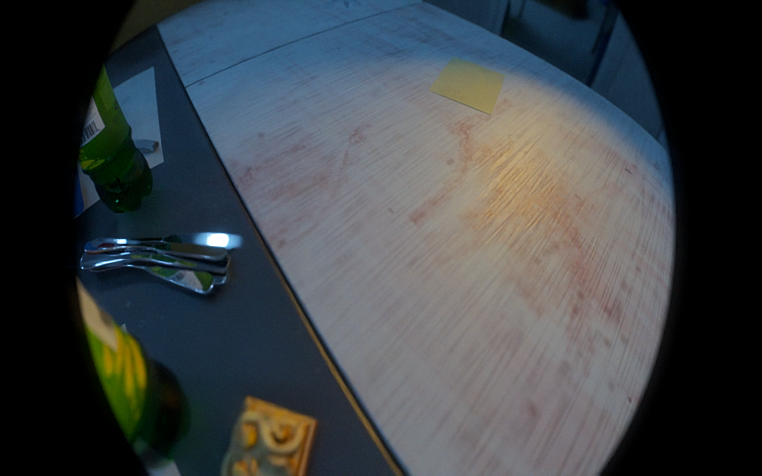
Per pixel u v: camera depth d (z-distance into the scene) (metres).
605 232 0.266
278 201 0.275
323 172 0.300
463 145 0.333
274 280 0.227
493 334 0.207
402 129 0.347
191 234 0.246
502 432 0.170
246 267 0.233
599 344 0.201
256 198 0.276
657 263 0.245
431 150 0.326
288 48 0.476
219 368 0.187
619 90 1.258
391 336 0.205
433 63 0.455
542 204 0.284
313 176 0.296
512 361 0.196
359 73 0.426
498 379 0.189
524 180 0.303
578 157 0.333
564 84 0.447
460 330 0.208
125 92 0.406
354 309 0.215
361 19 0.570
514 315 0.216
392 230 0.259
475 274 0.236
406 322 0.211
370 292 0.224
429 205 0.278
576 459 0.157
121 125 0.217
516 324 0.211
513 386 0.186
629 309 0.217
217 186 0.284
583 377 0.187
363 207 0.274
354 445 0.166
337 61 0.448
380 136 0.338
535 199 0.287
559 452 0.161
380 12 0.594
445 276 0.234
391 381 0.188
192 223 0.257
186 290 0.218
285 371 0.189
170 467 0.148
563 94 0.425
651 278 0.235
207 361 0.189
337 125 0.348
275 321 0.208
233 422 0.168
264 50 0.472
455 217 0.270
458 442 0.167
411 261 0.241
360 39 0.502
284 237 0.251
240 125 0.345
